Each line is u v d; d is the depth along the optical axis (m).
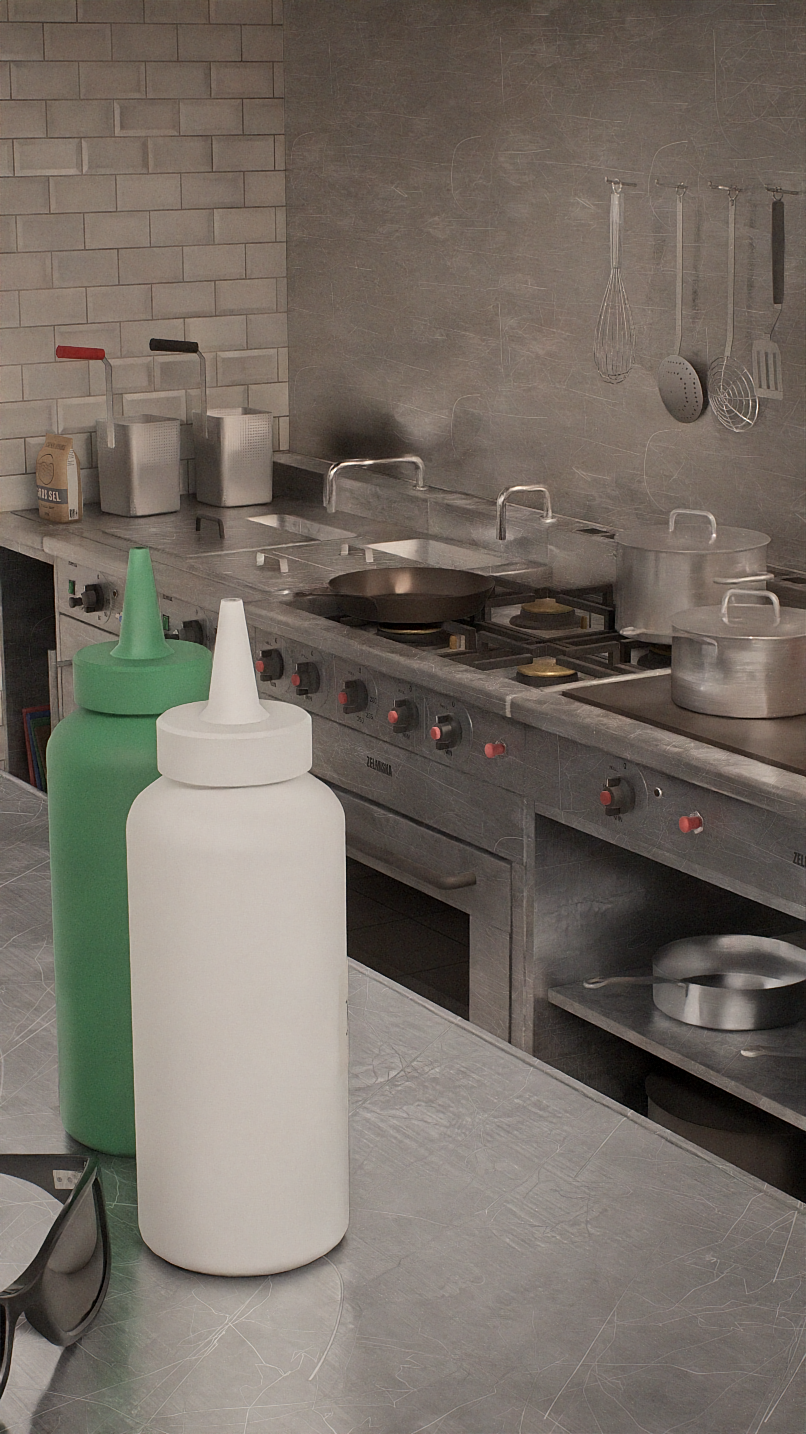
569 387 4.638
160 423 5.128
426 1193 0.751
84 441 5.283
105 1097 0.770
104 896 0.754
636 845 3.472
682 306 4.331
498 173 4.739
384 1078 0.838
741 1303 0.682
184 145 5.271
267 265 5.431
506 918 3.762
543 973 3.742
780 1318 0.674
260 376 5.476
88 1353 0.657
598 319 4.537
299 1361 0.652
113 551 4.768
